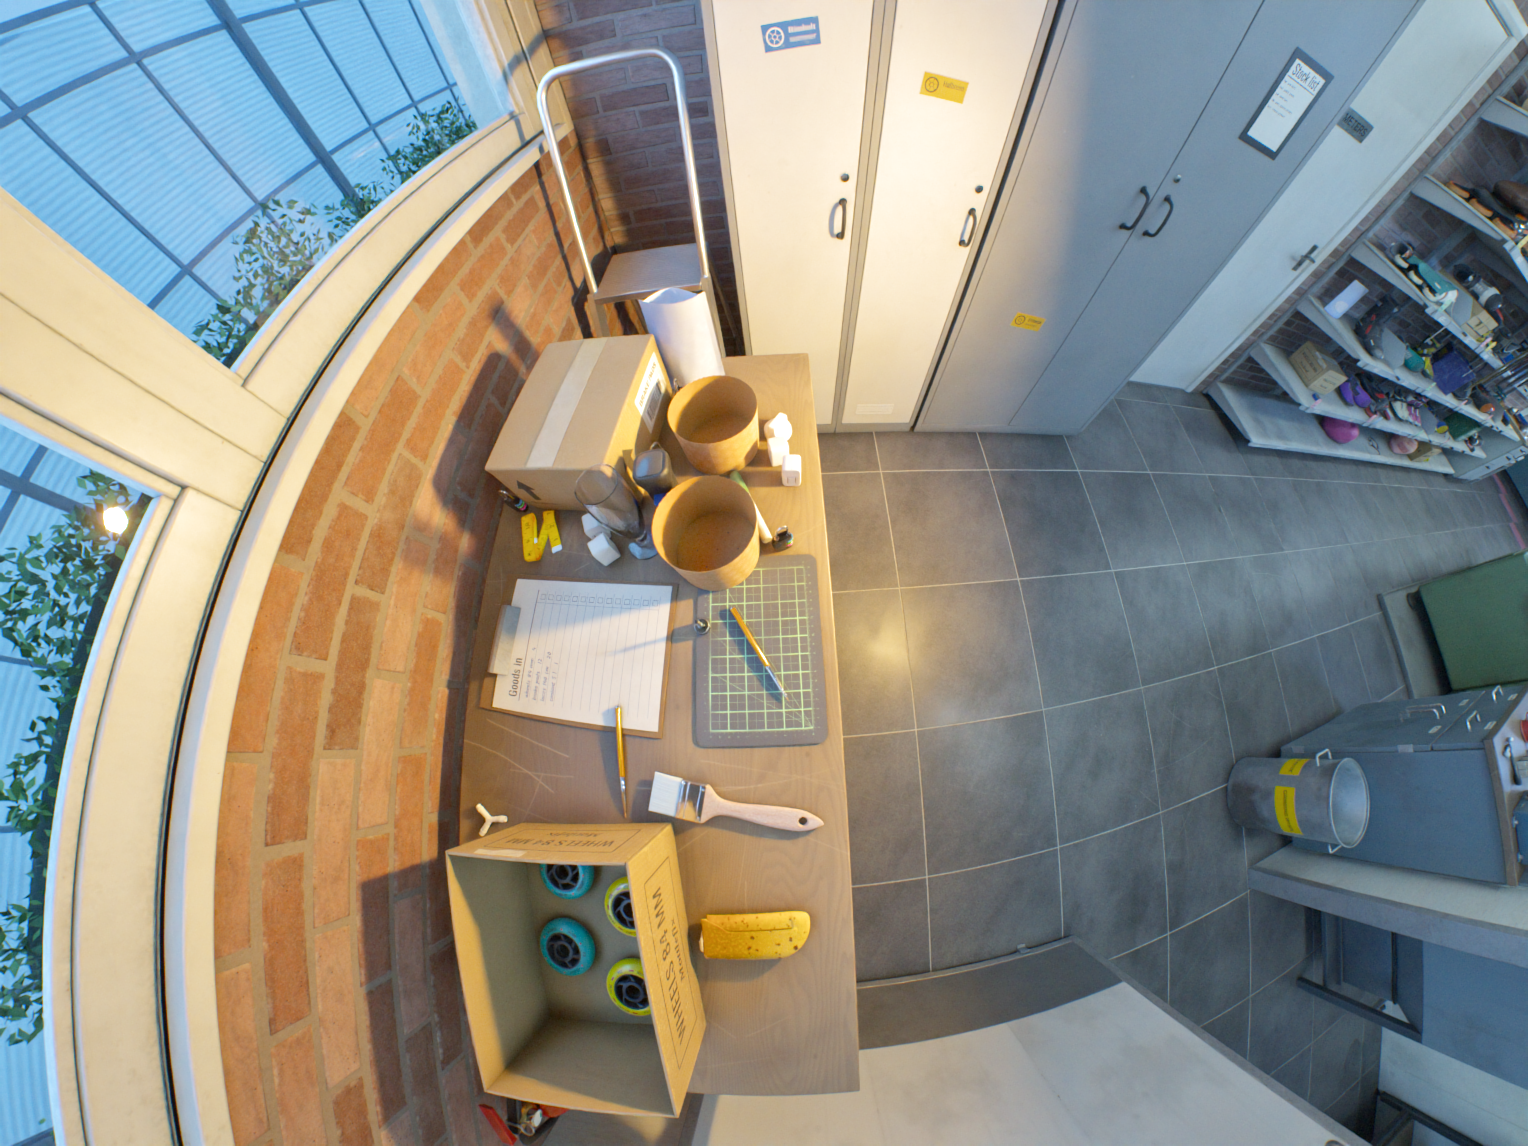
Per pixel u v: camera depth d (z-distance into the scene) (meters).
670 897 0.374
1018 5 0.358
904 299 1.034
